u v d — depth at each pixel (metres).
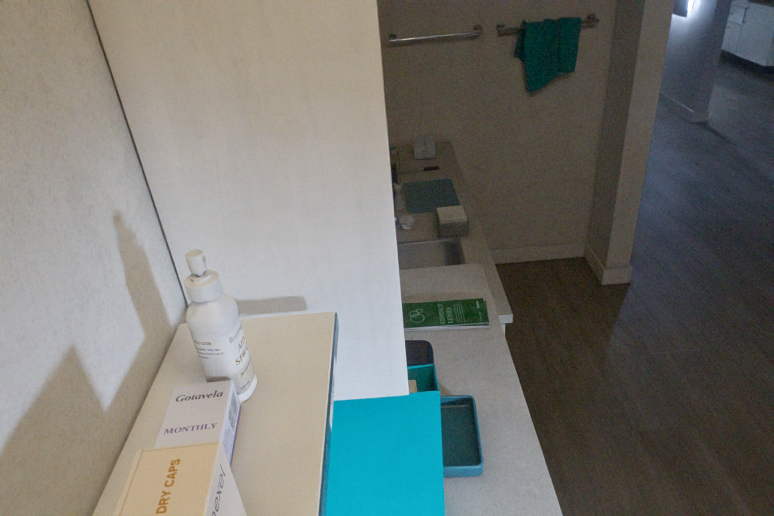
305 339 0.564
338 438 0.793
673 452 2.116
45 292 0.387
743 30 6.145
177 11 0.474
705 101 4.860
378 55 0.495
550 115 2.870
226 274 0.613
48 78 0.411
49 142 0.405
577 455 2.144
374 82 0.507
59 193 0.413
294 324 0.586
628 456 2.119
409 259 2.091
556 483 2.051
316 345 0.554
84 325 0.431
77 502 0.403
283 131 0.530
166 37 0.485
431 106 2.839
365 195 0.565
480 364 1.206
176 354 0.562
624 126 2.625
